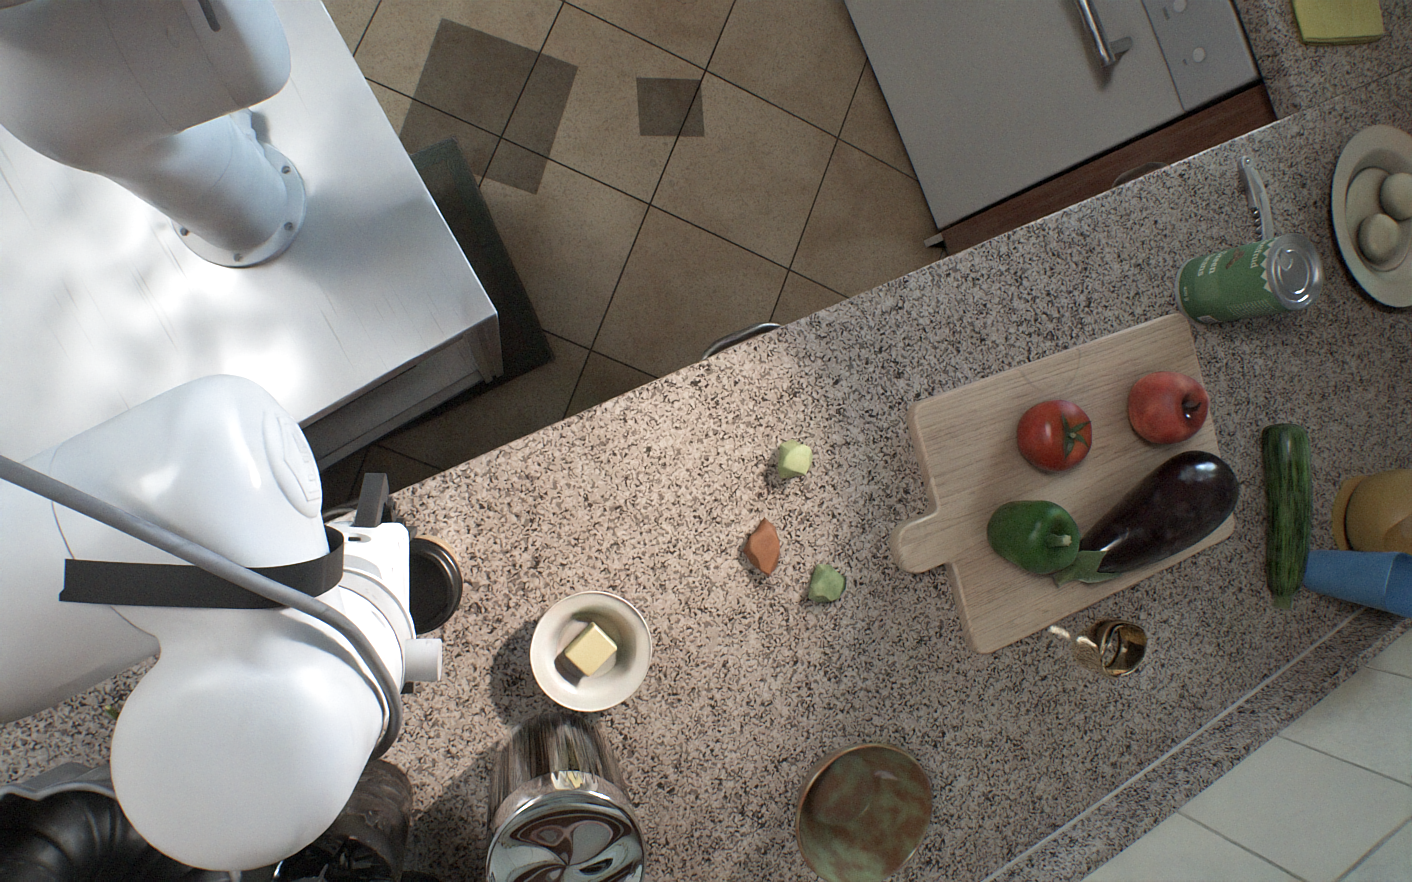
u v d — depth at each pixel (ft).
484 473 1.952
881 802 2.169
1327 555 2.537
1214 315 2.393
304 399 2.260
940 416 2.194
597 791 1.522
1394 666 2.417
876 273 5.448
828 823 2.159
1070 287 2.377
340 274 2.285
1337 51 2.699
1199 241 2.512
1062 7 3.486
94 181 2.115
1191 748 2.450
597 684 1.982
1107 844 2.228
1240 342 2.554
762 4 5.259
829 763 1.976
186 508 0.659
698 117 5.144
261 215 2.061
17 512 0.637
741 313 5.207
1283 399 2.604
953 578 2.228
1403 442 2.765
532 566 1.980
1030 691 2.337
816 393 2.167
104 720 1.729
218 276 2.201
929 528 2.184
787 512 2.144
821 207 5.351
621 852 1.539
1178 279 2.472
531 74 4.880
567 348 4.932
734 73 5.206
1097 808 2.388
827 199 5.362
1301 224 2.635
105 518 0.599
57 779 1.525
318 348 2.270
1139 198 2.449
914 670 2.238
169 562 0.660
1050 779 2.357
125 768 0.653
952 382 2.271
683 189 5.117
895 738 2.224
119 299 2.133
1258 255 2.181
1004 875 2.291
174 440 0.669
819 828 2.129
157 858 1.697
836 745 2.179
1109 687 2.411
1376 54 2.754
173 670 0.673
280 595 0.678
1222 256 2.328
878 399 2.212
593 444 2.019
